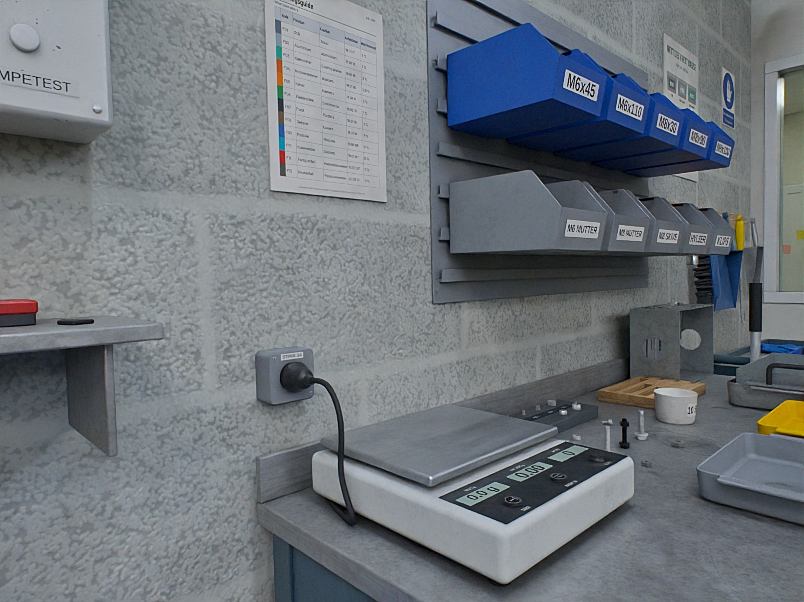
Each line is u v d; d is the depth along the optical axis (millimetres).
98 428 483
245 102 706
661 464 804
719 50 1997
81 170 578
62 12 487
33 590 554
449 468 576
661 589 490
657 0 1605
